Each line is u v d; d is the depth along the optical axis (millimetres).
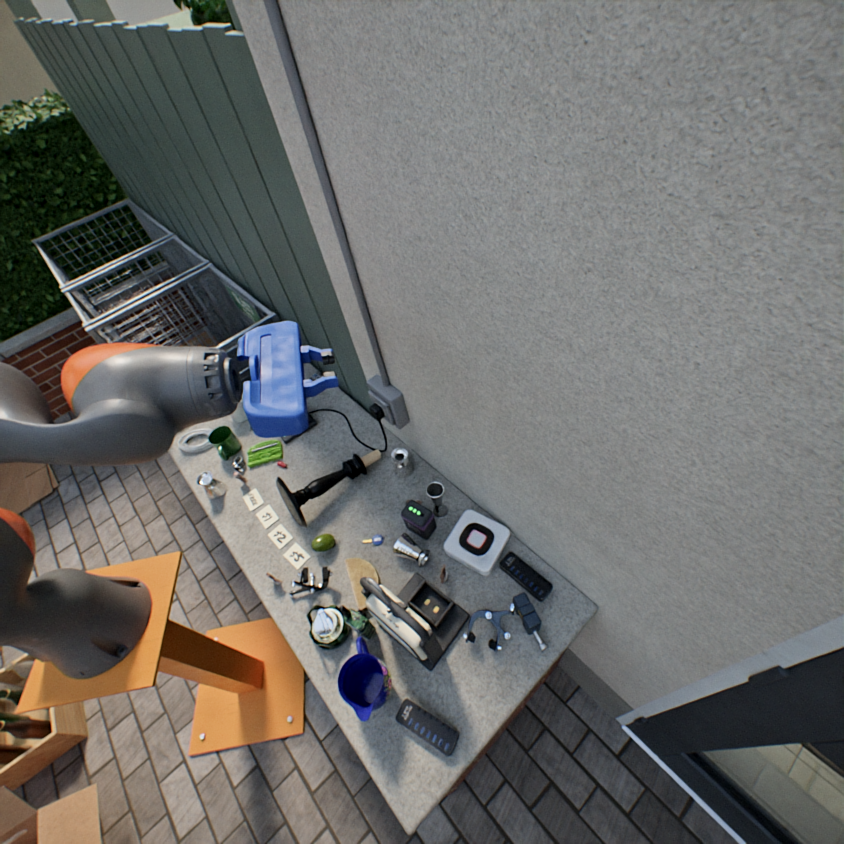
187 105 1045
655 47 307
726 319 384
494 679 932
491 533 1099
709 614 681
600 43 330
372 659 950
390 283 808
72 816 1382
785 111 277
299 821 1453
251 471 1391
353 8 485
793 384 375
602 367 532
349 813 1446
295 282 1243
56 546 2304
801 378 367
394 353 995
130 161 1959
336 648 1020
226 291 1982
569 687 1569
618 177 380
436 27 424
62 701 1005
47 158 2395
